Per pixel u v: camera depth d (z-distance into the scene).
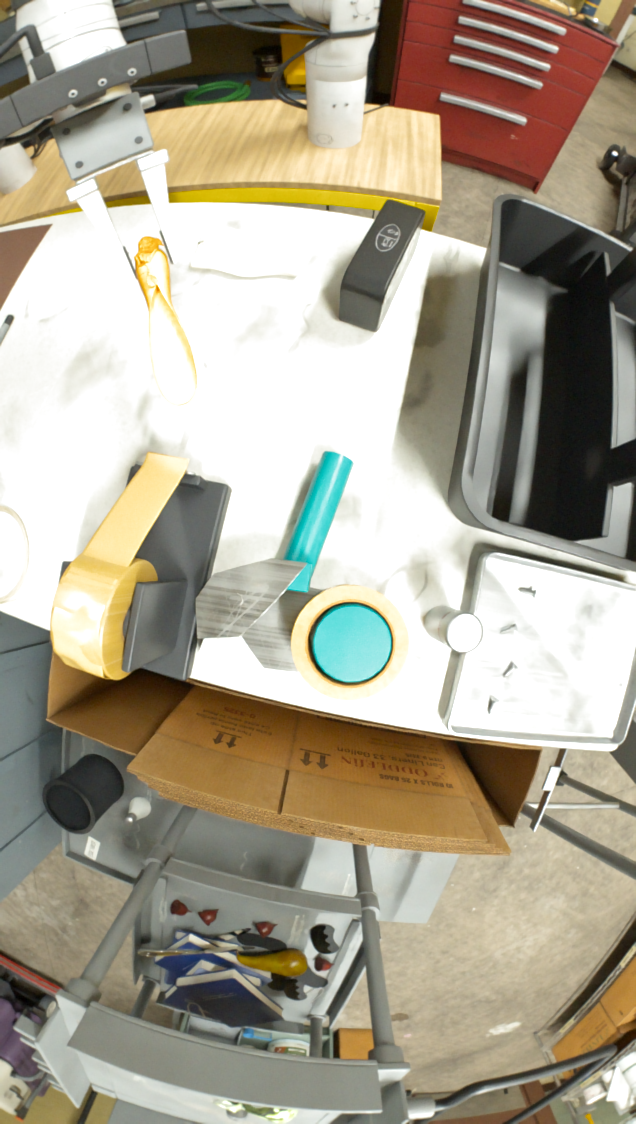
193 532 0.391
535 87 0.631
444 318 0.418
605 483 0.318
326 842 0.945
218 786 0.604
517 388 0.412
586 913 1.121
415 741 0.918
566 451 0.399
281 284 0.418
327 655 0.361
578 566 0.412
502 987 1.113
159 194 0.225
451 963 1.118
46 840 0.921
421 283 0.419
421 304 0.418
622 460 0.292
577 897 1.124
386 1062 0.248
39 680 0.891
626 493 0.410
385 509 0.413
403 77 0.767
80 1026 0.201
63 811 0.809
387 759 0.812
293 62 0.830
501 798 0.753
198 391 0.416
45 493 0.414
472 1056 1.096
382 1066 0.240
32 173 0.463
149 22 0.402
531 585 0.409
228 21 0.181
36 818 0.875
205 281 0.419
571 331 0.404
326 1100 0.179
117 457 0.414
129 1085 0.233
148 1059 0.191
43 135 0.960
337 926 0.576
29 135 0.144
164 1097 0.232
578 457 0.372
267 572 0.356
